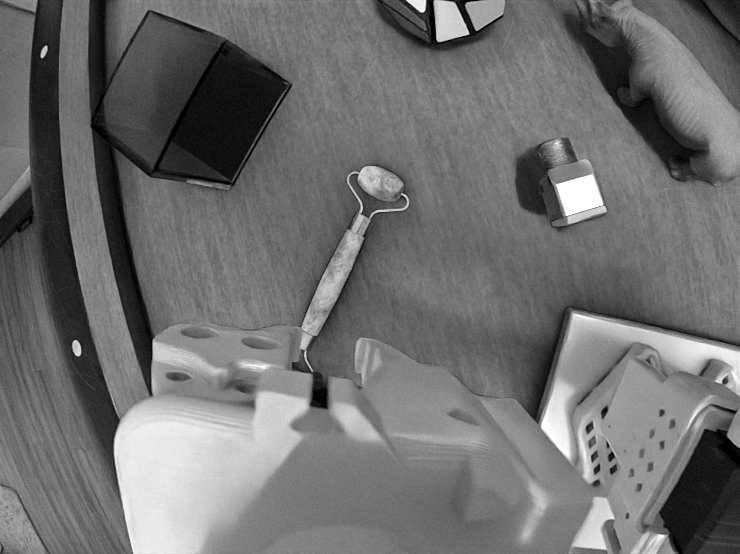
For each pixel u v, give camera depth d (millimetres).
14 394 1695
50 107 262
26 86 1135
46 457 1659
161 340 53
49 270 276
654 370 136
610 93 186
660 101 146
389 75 221
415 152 223
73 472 1574
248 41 244
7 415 1781
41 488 1765
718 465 76
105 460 282
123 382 257
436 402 52
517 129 205
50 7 261
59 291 273
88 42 248
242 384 53
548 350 214
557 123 198
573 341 195
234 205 259
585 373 194
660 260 189
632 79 154
